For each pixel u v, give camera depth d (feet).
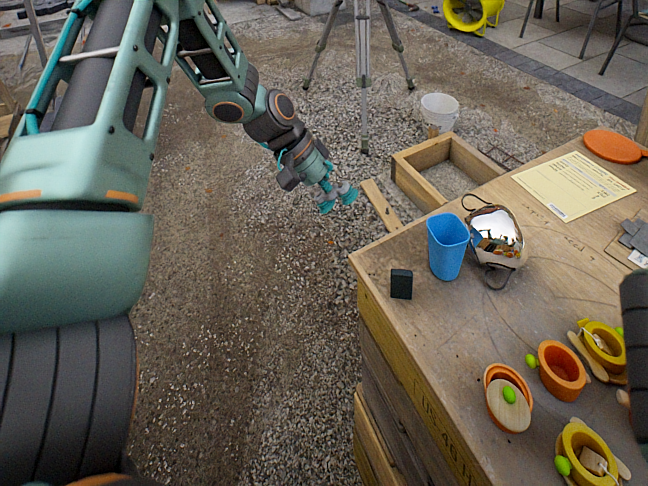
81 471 0.689
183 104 8.739
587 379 1.915
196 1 1.586
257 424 3.818
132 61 1.083
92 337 0.785
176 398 4.017
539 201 2.948
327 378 4.111
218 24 1.805
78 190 0.846
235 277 5.092
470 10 11.374
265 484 3.489
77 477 0.686
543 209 2.885
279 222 5.838
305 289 4.921
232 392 4.034
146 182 1.046
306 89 9.071
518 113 8.040
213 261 5.304
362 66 7.157
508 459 1.753
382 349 2.468
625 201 2.936
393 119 8.028
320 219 5.873
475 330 2.183
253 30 12.394
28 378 0.692
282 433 3.759
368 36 7.177
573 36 11.208
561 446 1.763
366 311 2.579
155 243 5.584
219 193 6.378
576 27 11.781
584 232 2.710
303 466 3.563
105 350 0.779
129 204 0.949
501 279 2.430
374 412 2.838
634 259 2.516
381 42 11.277
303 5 13.605
